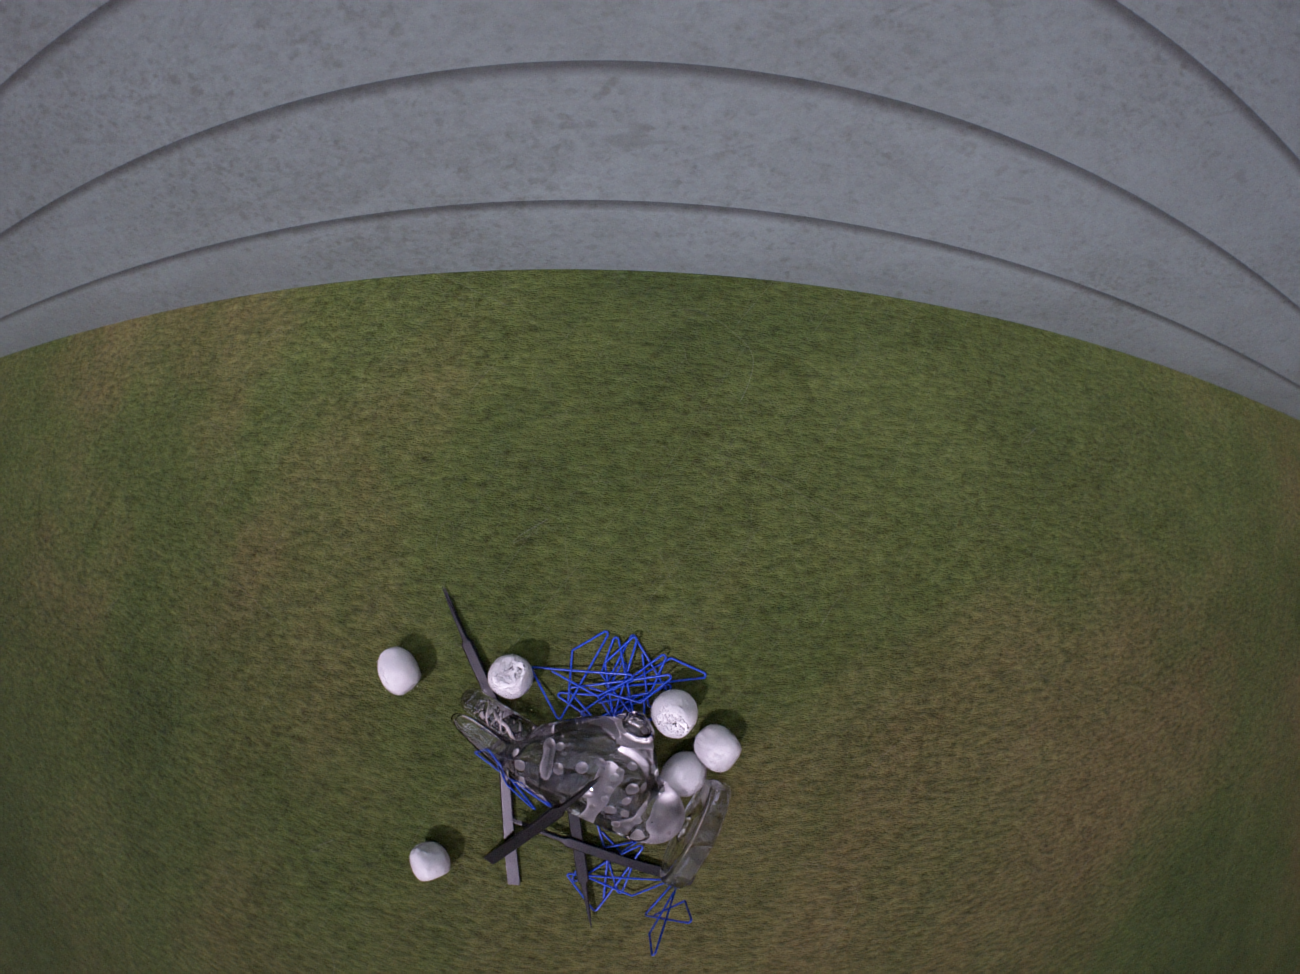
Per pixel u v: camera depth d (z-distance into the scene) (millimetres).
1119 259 277
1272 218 156
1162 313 321
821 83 209
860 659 346
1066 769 326
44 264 263
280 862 303
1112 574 360
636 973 296
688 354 387
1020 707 338
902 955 295
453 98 226
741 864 316
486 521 360
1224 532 371
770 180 290
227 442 368
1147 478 380
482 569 354
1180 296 288
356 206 306
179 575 345
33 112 124
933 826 320
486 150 269
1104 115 166
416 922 299
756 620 351
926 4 146
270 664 335
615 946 301
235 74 173
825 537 362
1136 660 344
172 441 368
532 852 316
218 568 348
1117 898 292
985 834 317
